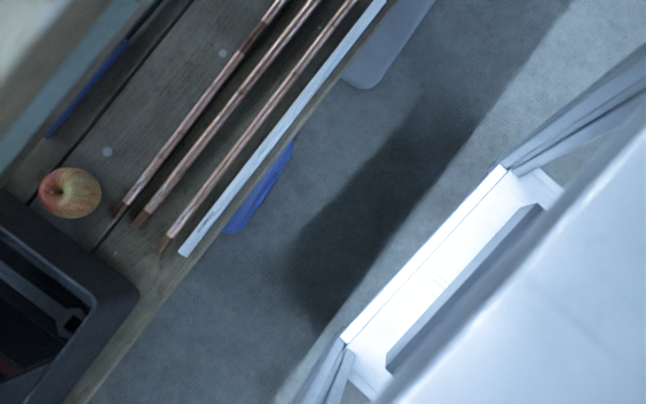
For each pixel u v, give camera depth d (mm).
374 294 1016
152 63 873
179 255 847
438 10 1059
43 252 735
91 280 753
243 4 879
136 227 836
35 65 247
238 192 854
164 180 857
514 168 871
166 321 1017
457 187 1031
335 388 635
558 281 186
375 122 1043
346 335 874
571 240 187
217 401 1004
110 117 866
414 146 1038
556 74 1046
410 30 1030
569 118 554
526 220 774
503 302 186
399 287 880
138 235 850
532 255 188
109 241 850
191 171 857
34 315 838
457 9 1059
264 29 867
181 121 864
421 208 1028
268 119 863
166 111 866
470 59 1051
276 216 1030
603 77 495
